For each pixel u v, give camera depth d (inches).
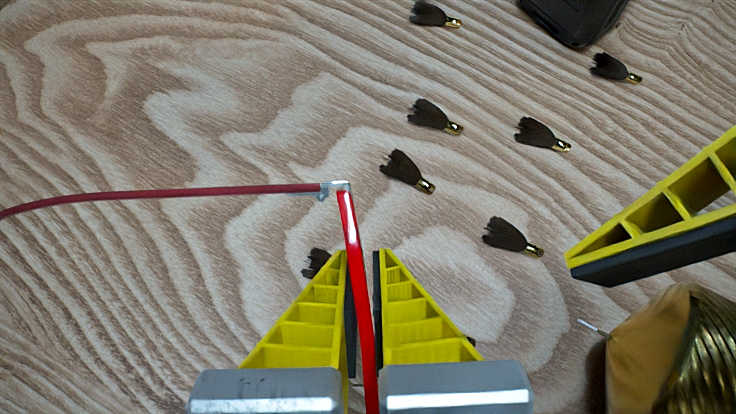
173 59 11.82
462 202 10.89
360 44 12.24
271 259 10.22
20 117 11.07
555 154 11.44
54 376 9.17
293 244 10.36
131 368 9.31
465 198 10.93
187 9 12.38
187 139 11.08
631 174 11.37
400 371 4.31
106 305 9.70
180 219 10.42
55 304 9.65
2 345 9.30
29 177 10.57
